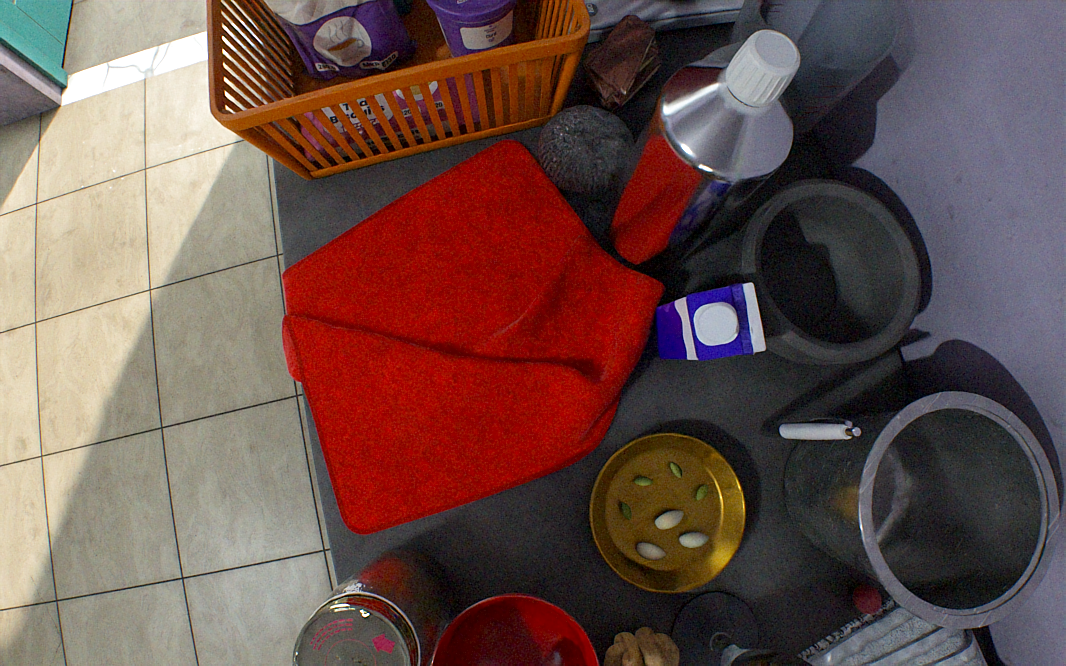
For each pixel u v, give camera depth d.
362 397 0.406
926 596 0.286
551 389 0.401
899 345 0.427
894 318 0.341
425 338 0.421
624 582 0.385
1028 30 0.251
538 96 0.463
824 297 0.402
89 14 1.450
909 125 0.357
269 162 1.332
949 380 0.377
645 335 0.398
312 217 0.444
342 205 0.446
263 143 0.367
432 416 0.407
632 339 0.396
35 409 1.198
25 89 1.280
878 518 0.391
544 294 0.404
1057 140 0.253
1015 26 0.257
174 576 1.121
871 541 0.268
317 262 0.434
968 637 0.355
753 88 0.233
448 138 0.441
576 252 0.418
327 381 0.405
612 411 0.408
